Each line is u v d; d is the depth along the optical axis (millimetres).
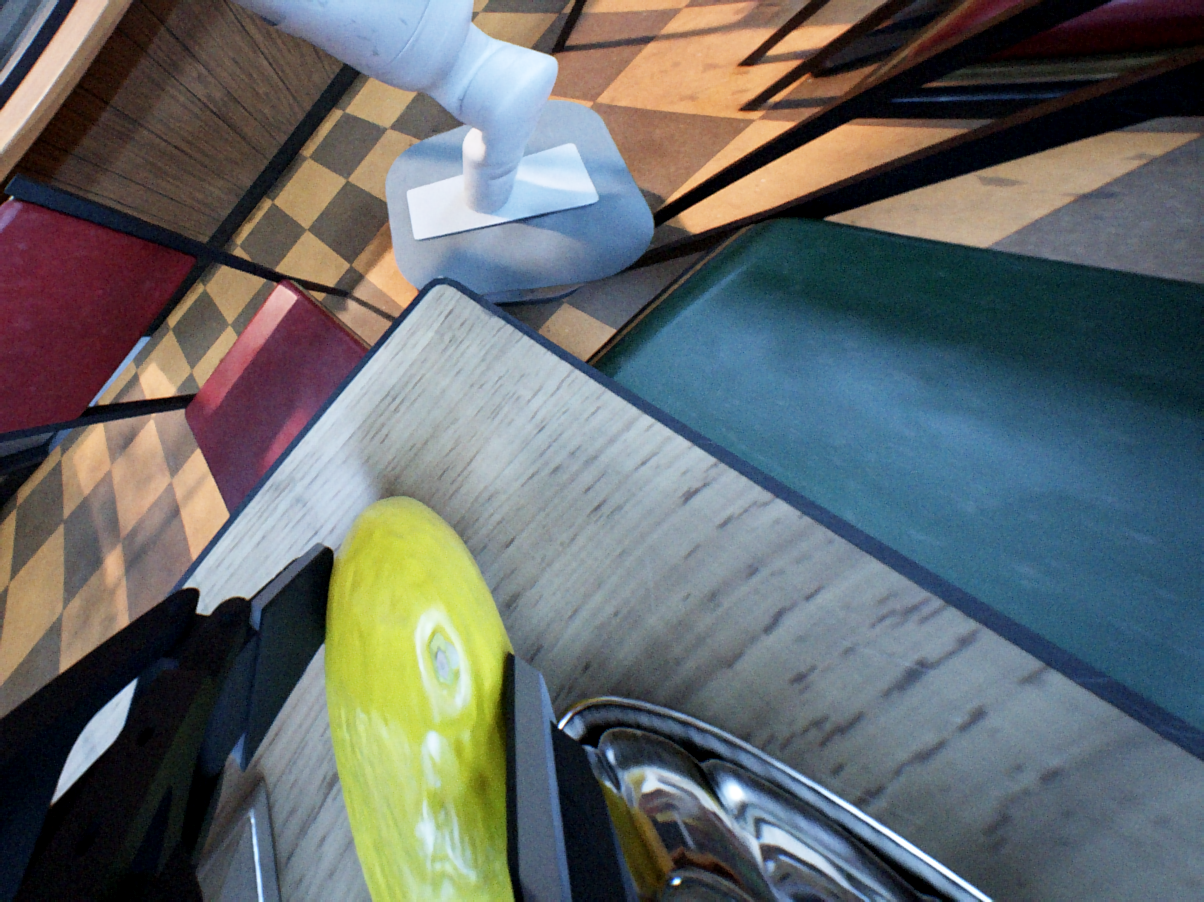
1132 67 310
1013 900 85
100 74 788
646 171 737
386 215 1040
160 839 61
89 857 52
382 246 1008
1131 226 527
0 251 304
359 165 1173
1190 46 300
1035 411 247
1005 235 548
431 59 215
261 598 93
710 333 301
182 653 84
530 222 548
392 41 189
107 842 53
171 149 996
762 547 98
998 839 85
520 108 313
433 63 219
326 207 1185
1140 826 83
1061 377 248
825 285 286
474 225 585
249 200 1344
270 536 162
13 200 297
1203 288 249
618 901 58
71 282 354
